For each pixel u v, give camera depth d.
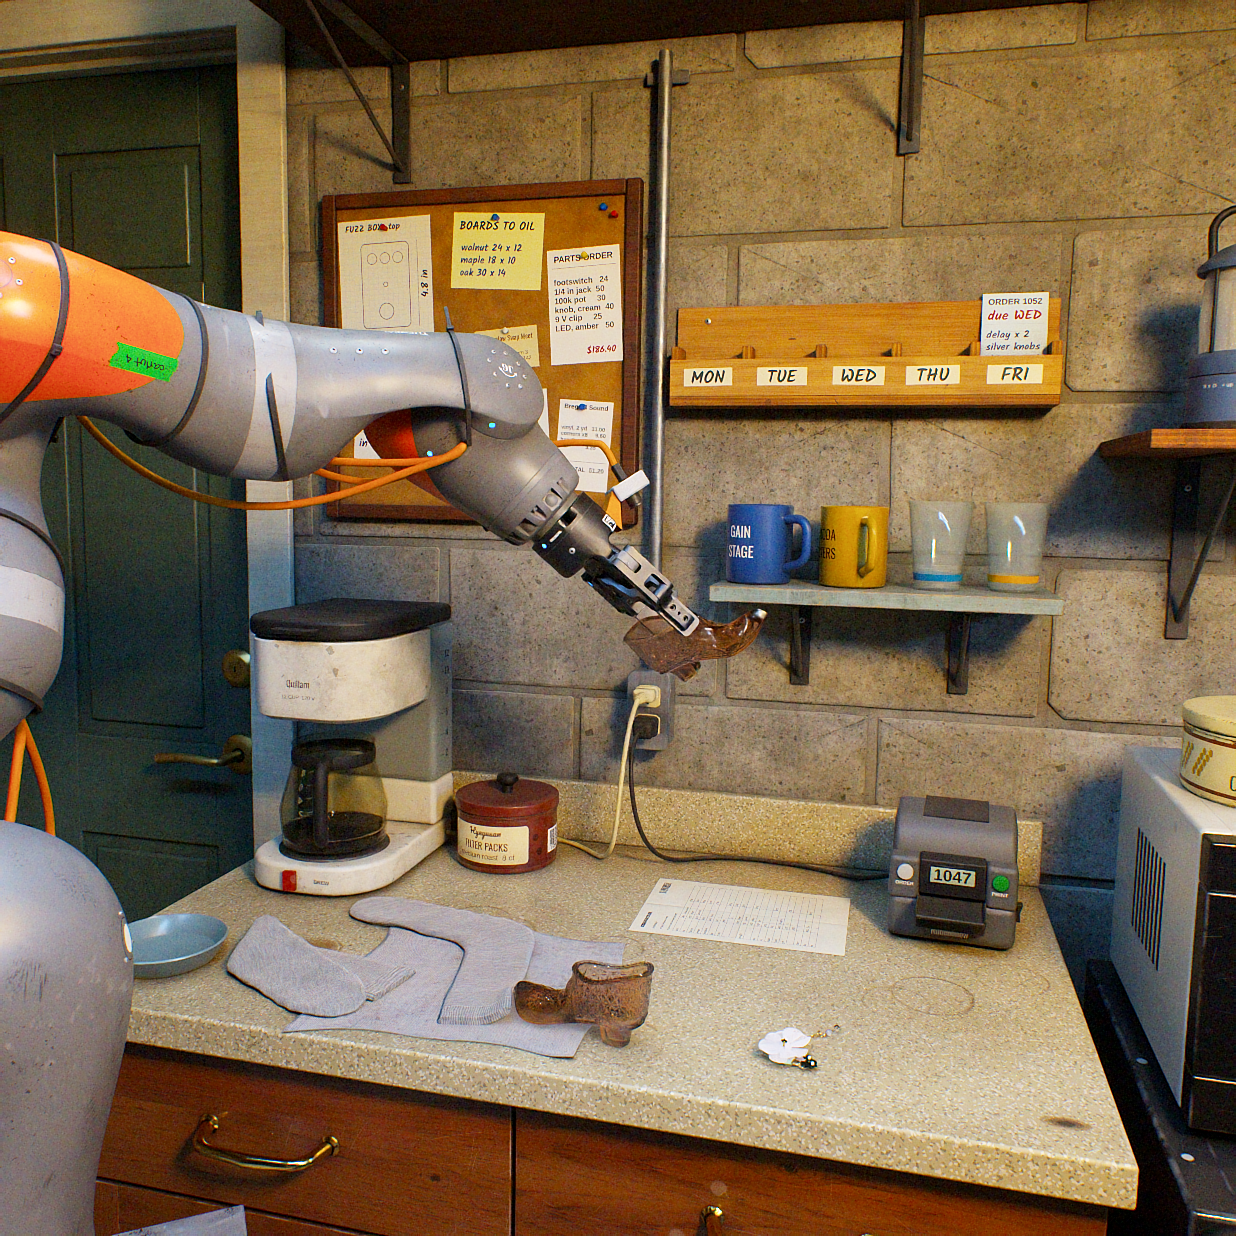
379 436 0.983
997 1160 0.812
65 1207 0.653
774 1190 0.887
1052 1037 0.974
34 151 1.692
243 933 1.170
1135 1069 1.036
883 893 1.320
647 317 1.417
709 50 1.363
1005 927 1.144
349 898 1.274
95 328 0.730
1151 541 1.293
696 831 1.451
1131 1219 1.012
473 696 1.535
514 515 0.986
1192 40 1.232
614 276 1.405
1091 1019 1.240
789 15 1.299
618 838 1.481
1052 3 1.260
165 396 0.784
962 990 1.064
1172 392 1.275
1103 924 1.352
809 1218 0.882
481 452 0.958
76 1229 0.671
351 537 1.564
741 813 1.433
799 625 1.323
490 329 1.457
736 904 1.274
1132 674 1.313
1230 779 0.978
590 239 1.410
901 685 1.384
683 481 1.429
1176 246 1.253
